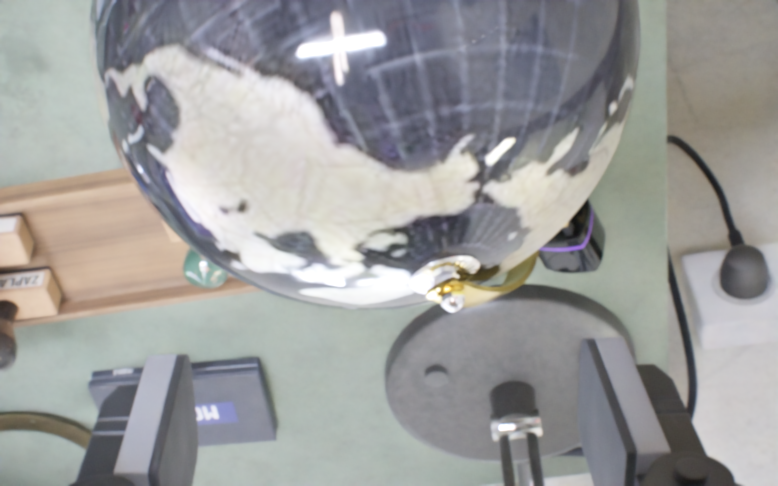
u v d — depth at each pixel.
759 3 1.296
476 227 0.382
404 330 0.779
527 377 0.783
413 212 0.370
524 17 0.357
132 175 0.415
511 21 0.355
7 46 0.622
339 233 0.375
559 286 0.758
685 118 1.181
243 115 0.358
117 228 0.707
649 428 0.183
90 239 0.713
